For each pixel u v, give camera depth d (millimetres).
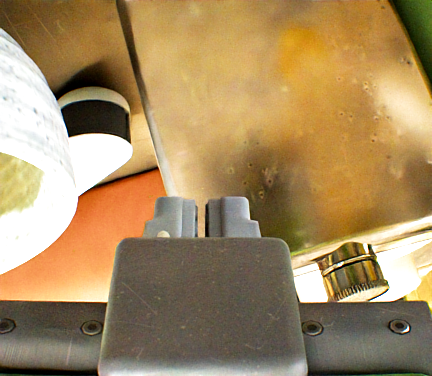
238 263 137
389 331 155
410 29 290
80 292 430
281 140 257
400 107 264
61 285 432
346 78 266
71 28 312
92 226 442
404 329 155
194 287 131
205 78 267
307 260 246
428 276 1799
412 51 276
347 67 268
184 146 260
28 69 228
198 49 272
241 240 143
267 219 249
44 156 218
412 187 253
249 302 128
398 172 255
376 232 247
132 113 390
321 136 257
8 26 298
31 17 298
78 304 161
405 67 272
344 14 278
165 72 271
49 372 146
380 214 249
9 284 436
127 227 440
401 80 269
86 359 147
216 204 208
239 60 269
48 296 431
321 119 260
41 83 234
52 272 435
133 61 276
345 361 147
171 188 257
